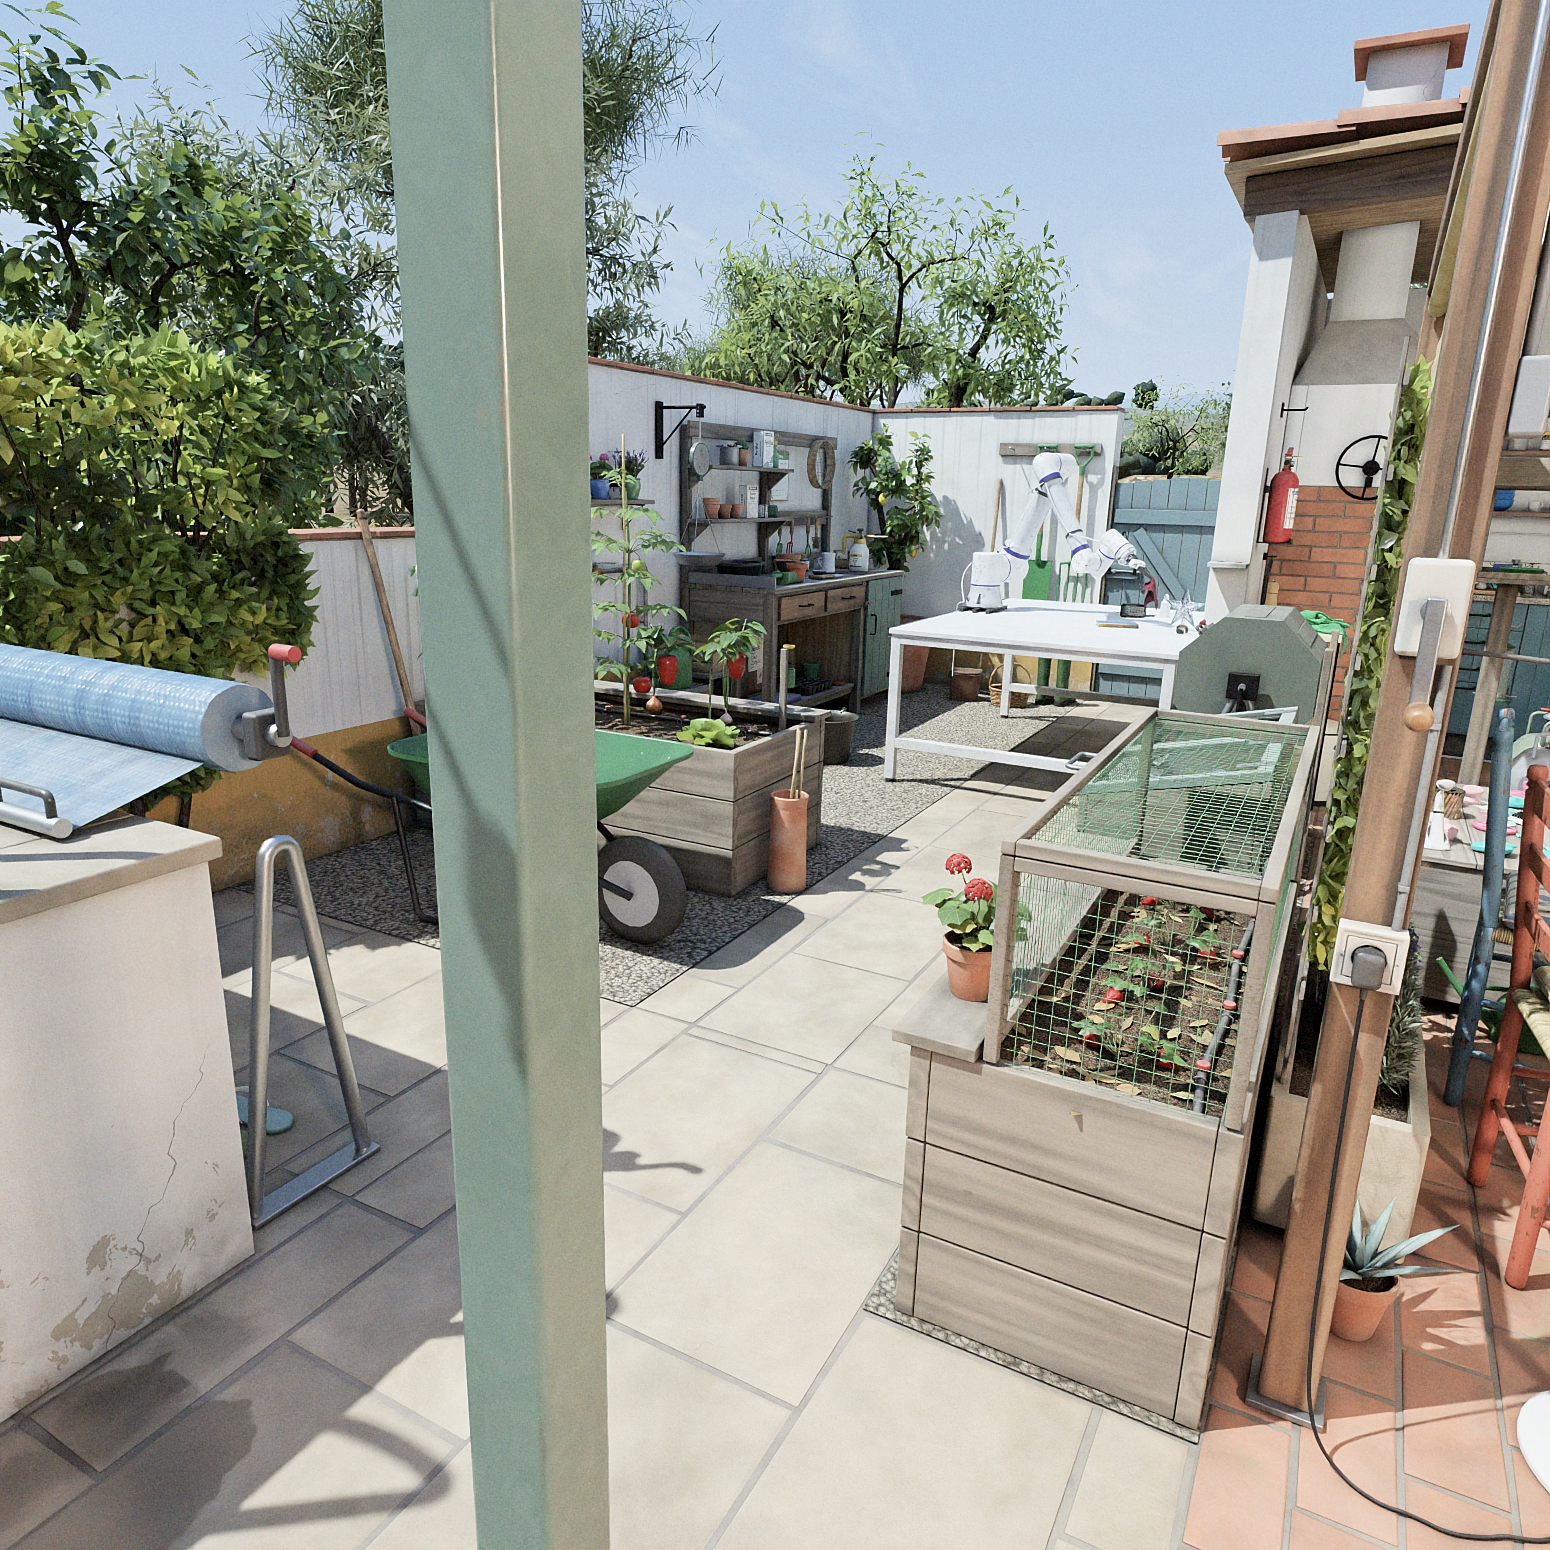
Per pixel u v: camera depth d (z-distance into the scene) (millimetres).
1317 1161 1572
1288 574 5099
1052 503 5479
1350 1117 1536
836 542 7523
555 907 389
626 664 4024
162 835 1766
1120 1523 1495
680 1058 2676
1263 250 4181
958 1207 1762
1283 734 2388
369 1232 2033
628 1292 1898
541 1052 394
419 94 320
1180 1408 1645
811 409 6912
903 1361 1764
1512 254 1239
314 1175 2174
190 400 3417
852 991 3055
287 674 3793
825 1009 2945
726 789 3637
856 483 7230
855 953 3307
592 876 406
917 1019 1763
